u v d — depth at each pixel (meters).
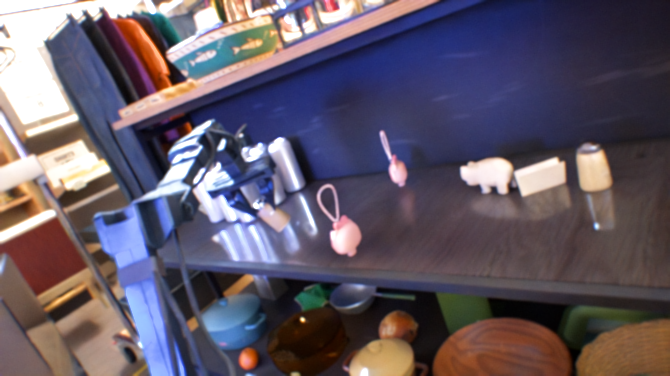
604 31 0.772
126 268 0.494
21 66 3.081
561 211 0.680
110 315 2.652
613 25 0.761
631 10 0.737
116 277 3.218
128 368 1.990
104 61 1.681
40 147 3.137
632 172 0.711
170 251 1.236
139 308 0.496
